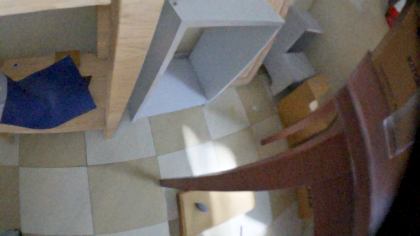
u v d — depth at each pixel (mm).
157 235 466
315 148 81
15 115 516
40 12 625
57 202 563
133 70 278
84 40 776
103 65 700
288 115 651
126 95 355
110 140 730
